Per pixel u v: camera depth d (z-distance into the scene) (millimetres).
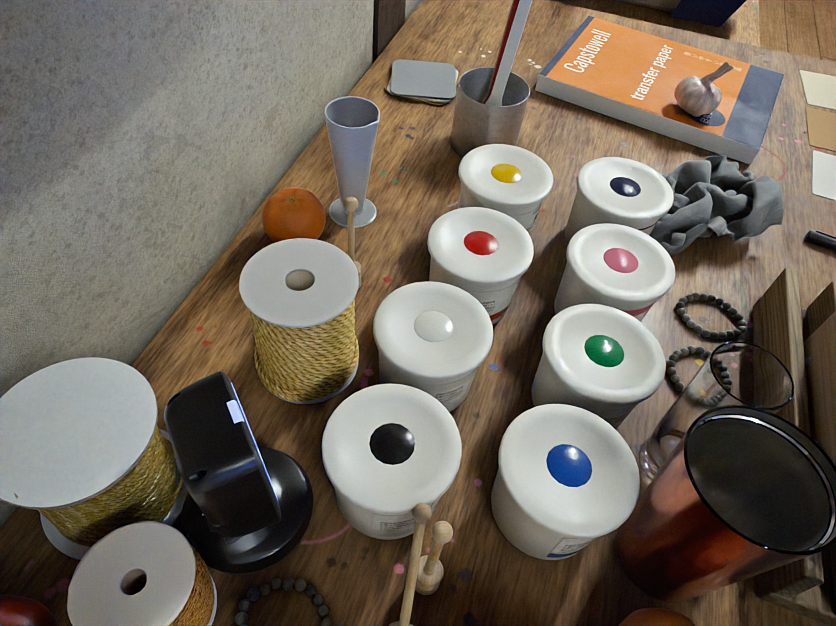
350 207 517
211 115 538
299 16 636
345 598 421
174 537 368
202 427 340
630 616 398
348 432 417
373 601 421
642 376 464
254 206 670
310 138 759
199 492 330
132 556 361
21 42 341
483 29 956
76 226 424
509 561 445
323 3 679
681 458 345
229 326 560
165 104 474
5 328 392
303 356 465
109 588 349
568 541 405
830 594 430
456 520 461
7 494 351
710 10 1168
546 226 677
